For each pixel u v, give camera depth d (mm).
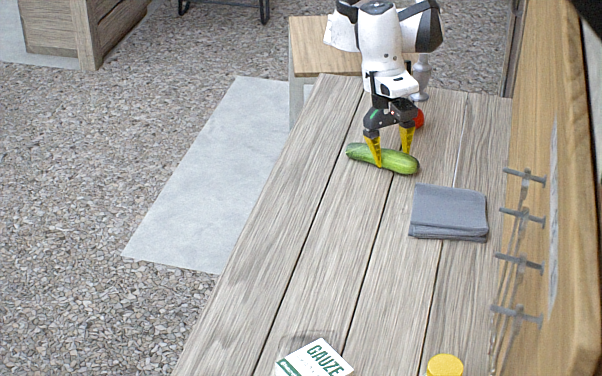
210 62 3976
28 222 2957
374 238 1549
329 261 1493
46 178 3185
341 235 1553
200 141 3400
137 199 3076
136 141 3402
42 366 2392
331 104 1948
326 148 1795
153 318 2569
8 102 3674
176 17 4411
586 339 512
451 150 1791
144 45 4134
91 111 3602
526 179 880
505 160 1761
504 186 1683
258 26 4312
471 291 1428
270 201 1639
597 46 647
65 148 3359
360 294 1424
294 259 1497
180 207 3036
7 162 3276
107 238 2888
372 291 1429
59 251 2827
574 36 879
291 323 1365
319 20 2501
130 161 3282
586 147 696
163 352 2452
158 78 3846
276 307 1396
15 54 4072
